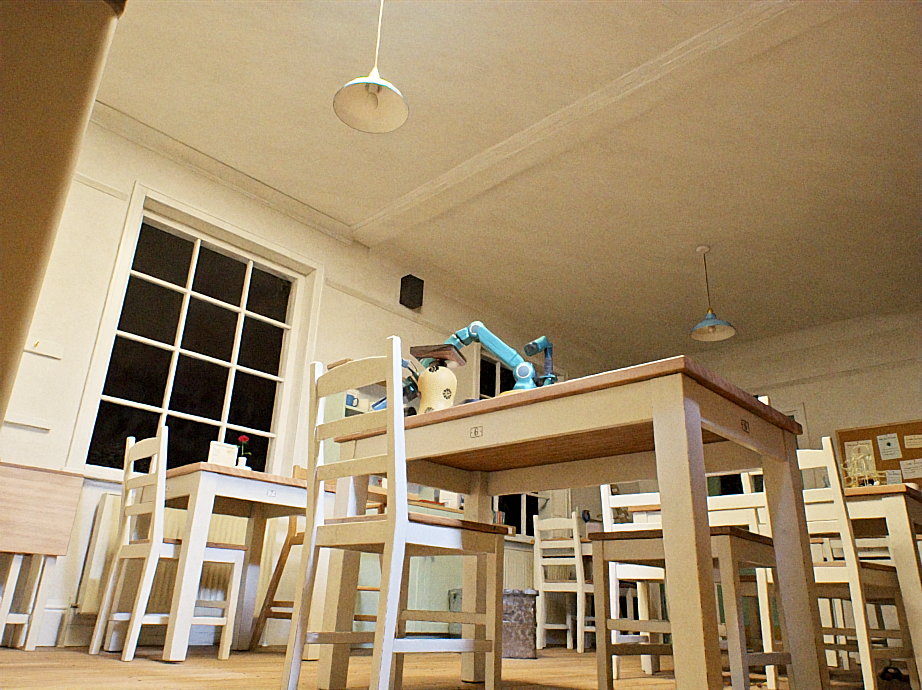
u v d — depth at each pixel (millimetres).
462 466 2505
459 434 1862
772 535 1791
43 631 3128
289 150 4175
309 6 3162
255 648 3407
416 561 4370
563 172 4271
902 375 5835
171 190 4121
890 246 4941
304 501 3100
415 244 5192
